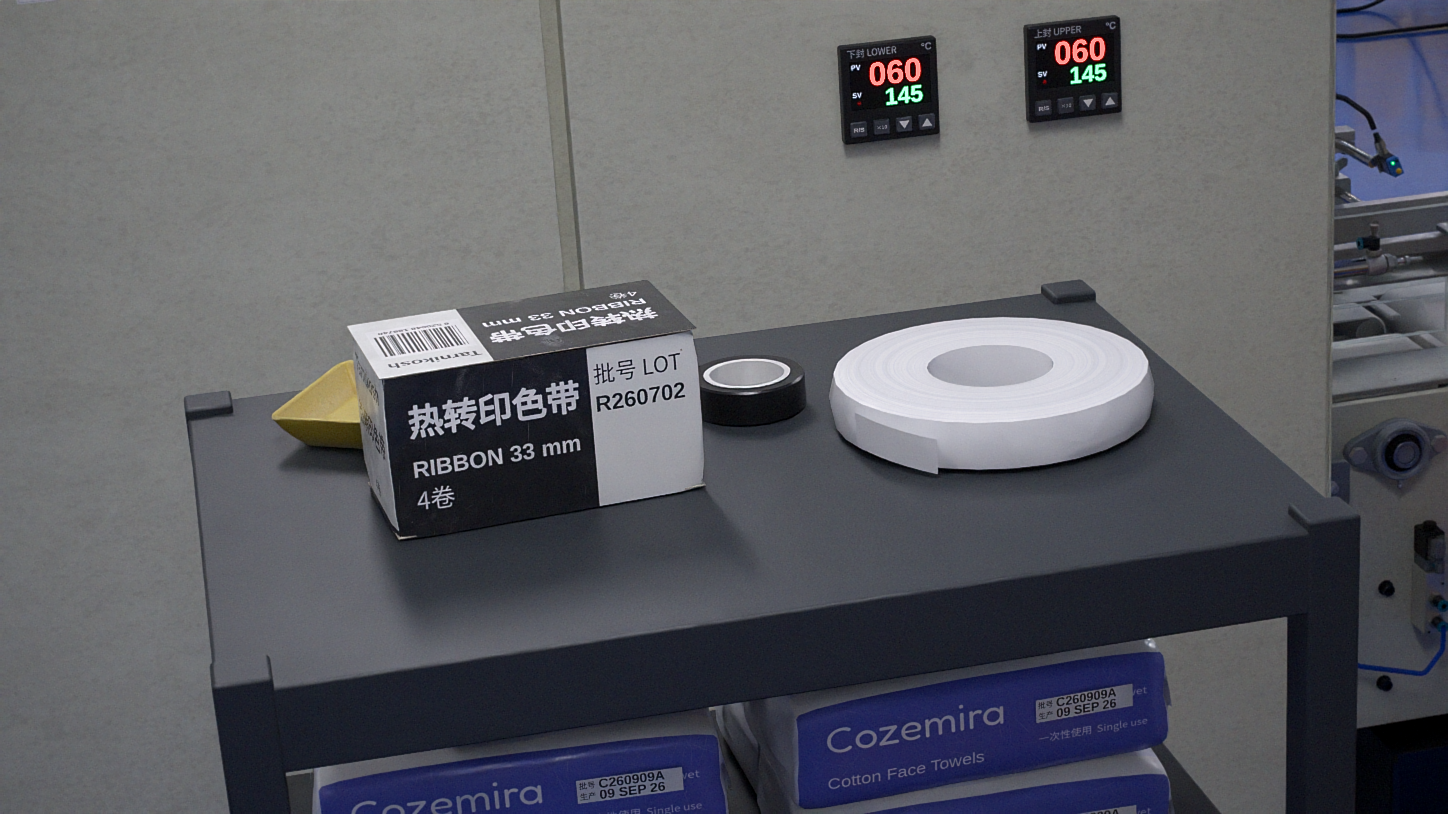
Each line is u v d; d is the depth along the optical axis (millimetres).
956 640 1177
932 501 1258
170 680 2018
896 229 2026
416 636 1155
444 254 1958
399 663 1131
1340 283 2818
